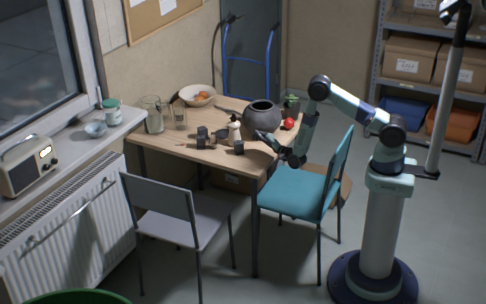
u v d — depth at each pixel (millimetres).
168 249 3111
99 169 2516
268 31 4123
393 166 2326
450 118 4037
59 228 2232
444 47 3652
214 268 2972
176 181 3404
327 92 2254
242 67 3865
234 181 3518
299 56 4536
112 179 2582
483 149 3719
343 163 2798
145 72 2821
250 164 2537
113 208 2648
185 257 3051
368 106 2287
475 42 3789
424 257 3008
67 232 2379
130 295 2817
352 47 4261
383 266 2640
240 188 3528
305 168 3579
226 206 2720
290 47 4535
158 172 3183
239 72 3840
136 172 2974
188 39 3120
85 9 2390
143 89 2842
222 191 3581
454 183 3599
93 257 2599
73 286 2521
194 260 3029
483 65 3470
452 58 2033
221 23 3411
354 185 3605
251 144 2692
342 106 2275
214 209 2701
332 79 4494
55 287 2405
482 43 3769
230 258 3036
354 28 4173
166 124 2888
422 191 3531
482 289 2797
